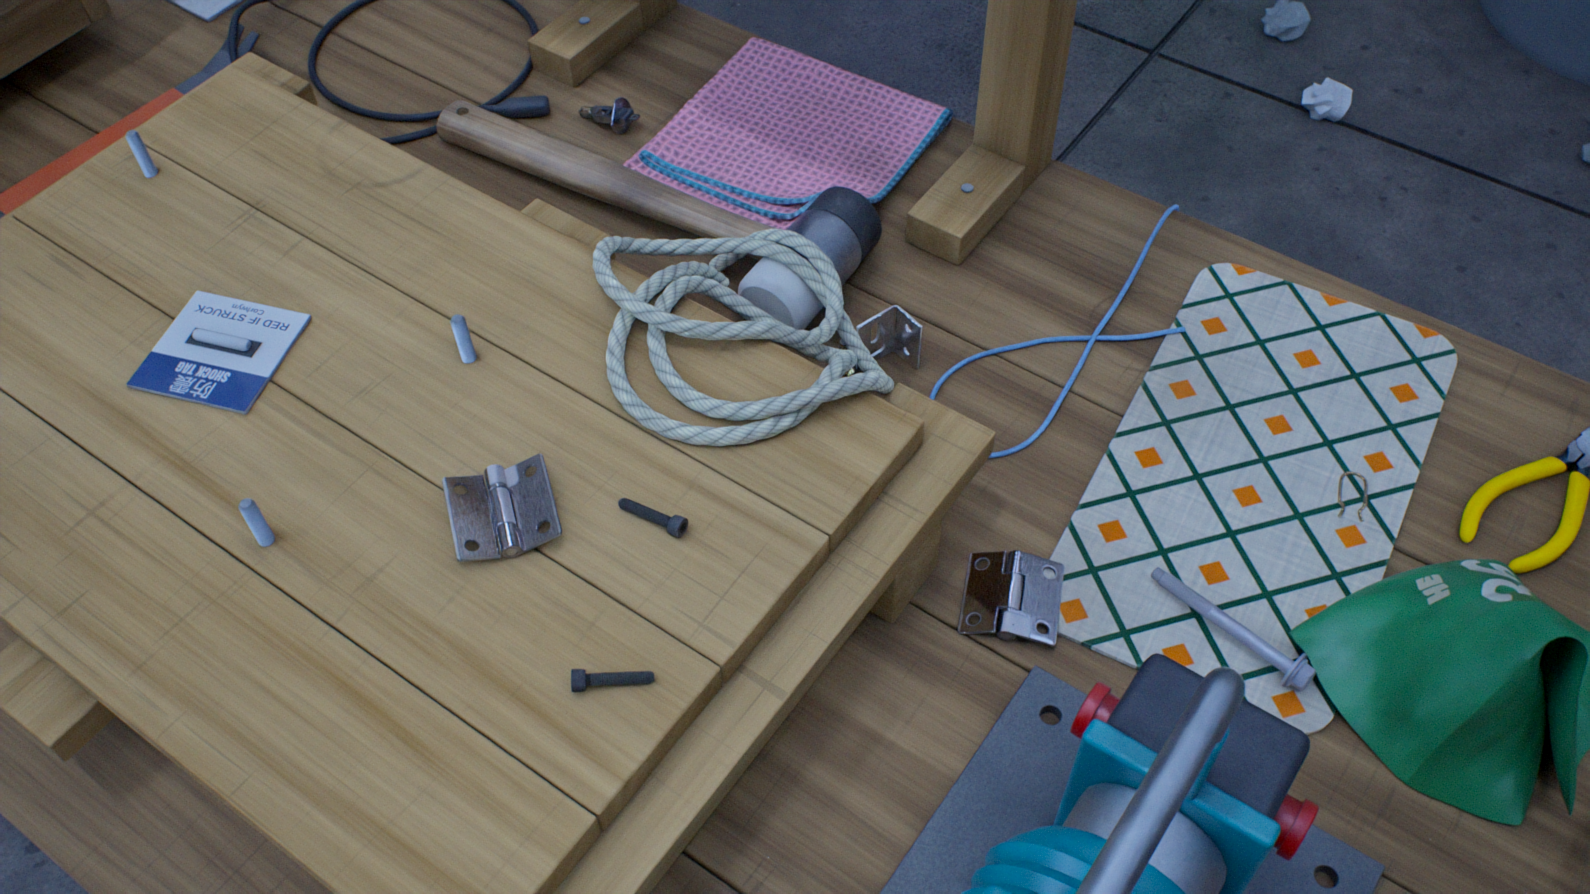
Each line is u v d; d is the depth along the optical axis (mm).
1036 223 892
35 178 939
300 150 831
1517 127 1872
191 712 604
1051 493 762
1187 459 769
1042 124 878
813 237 821
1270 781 536
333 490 675
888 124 940
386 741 593
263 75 905
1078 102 1929
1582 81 1924
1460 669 629
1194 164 1845
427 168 818
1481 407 791
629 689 605
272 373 720
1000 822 640
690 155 926
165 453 692
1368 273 1715
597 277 736
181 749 593
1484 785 640
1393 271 1716
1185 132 1885
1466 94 1917
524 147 913
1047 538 744
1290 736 547
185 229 791
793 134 936
